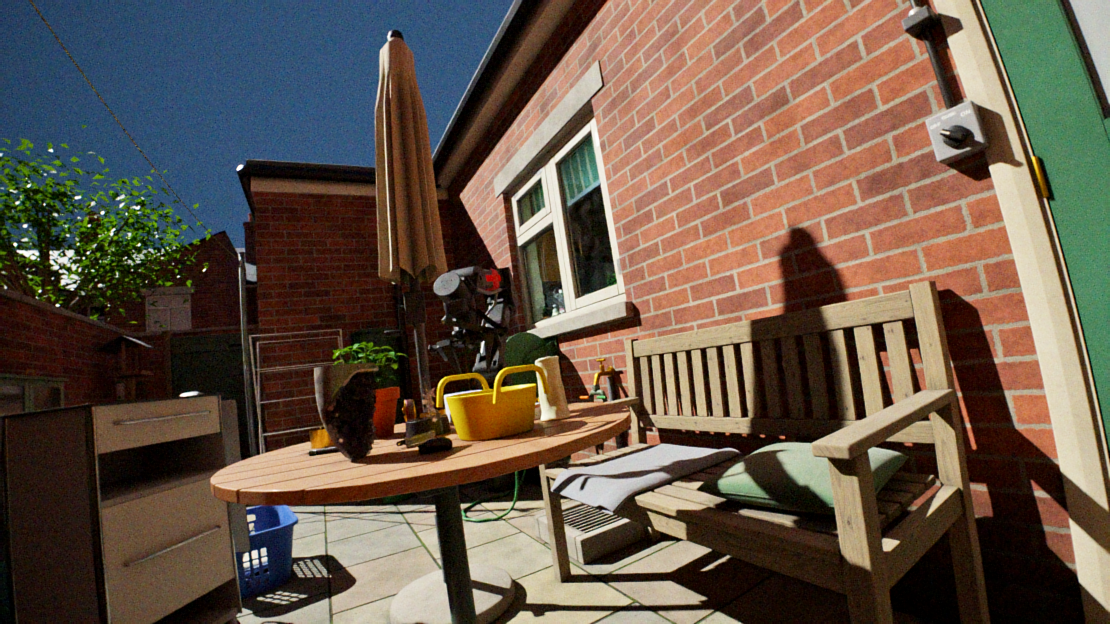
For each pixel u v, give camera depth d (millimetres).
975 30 849
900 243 1038
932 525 775
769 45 1300
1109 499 722
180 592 1190
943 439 899
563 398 785
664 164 1748
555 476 1521
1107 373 724
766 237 1375
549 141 2534
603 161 2099
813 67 1188
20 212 5797
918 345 1016
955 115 874
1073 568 767
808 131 1222
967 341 926
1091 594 732
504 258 3204
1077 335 760
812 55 1186
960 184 916
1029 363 829
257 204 3471
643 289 1914
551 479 1582
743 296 1468
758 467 946
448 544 756
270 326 3378
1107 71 699
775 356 1317
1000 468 877
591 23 2097
